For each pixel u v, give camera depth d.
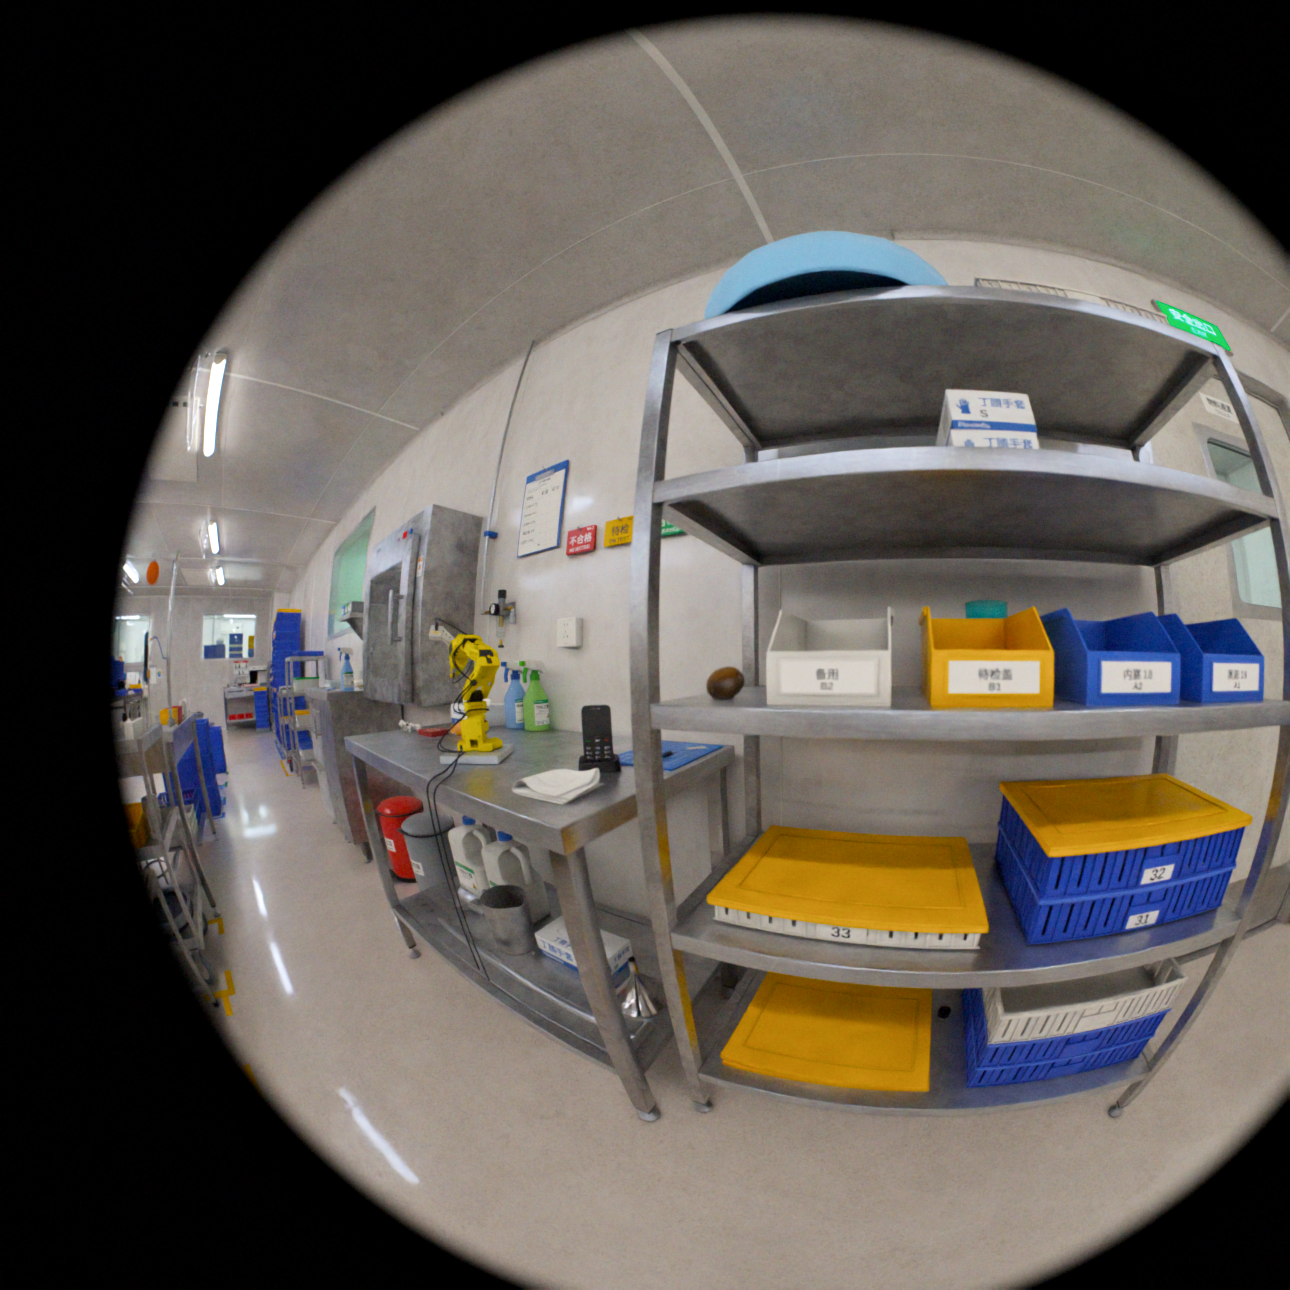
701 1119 0.522
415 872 1.111
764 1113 0.551
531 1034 0.684
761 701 0.548
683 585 1.049
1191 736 0.716
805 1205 0.282
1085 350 0.409
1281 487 0.498
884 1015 0.674
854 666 0.473
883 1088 0.475
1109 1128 0.241
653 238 0.809
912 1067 0.508
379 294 0.508
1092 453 0.723
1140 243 0.380
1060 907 0.413
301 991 0.322
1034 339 0.430
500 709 1.195
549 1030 0.563
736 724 0.479
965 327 0.449
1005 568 0.819
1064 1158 0.226
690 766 0.783
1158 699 0.360
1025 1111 0.415
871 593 0.913
